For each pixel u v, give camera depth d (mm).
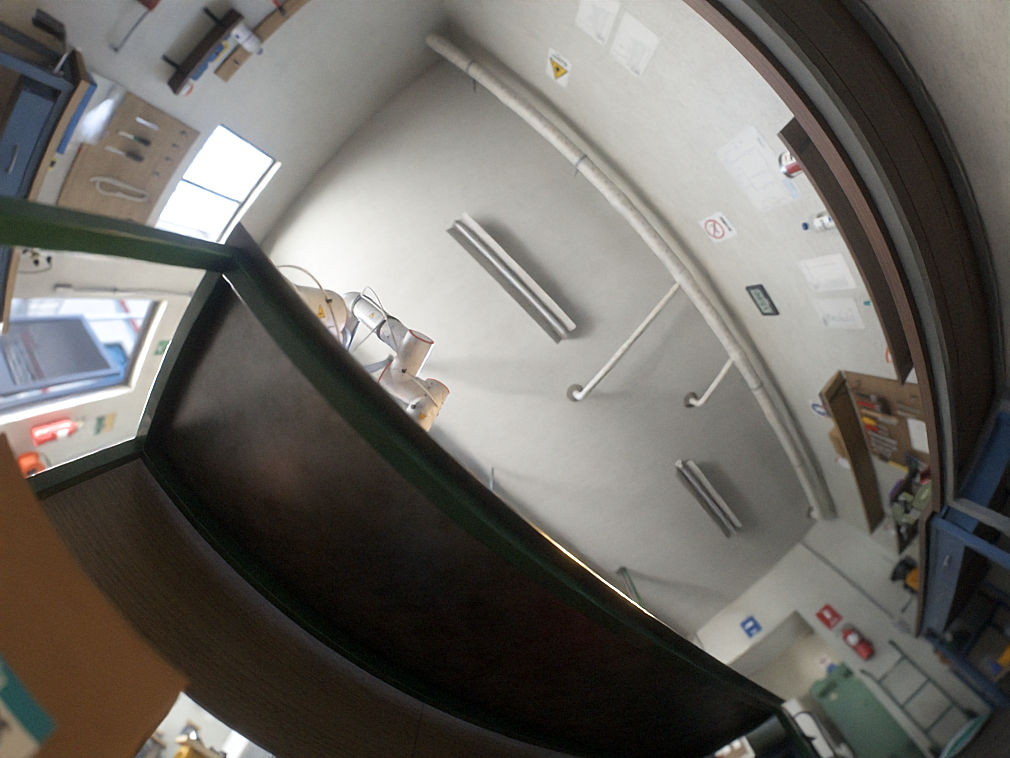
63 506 242
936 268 382
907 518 665
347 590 509
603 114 1546
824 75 326
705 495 2411
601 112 1542
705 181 1375
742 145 1014
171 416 455
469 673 549
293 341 397
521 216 2154
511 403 2358
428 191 2119
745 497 2521
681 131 1230
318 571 502
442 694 553
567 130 1949
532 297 2164
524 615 515
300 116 1514
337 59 1343
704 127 1103
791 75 332
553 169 2098
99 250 177
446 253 2192
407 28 1463
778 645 2997
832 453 1940
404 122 2025
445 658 540
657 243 1910
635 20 858
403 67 1766
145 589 303
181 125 916
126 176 829
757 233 1336
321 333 434
